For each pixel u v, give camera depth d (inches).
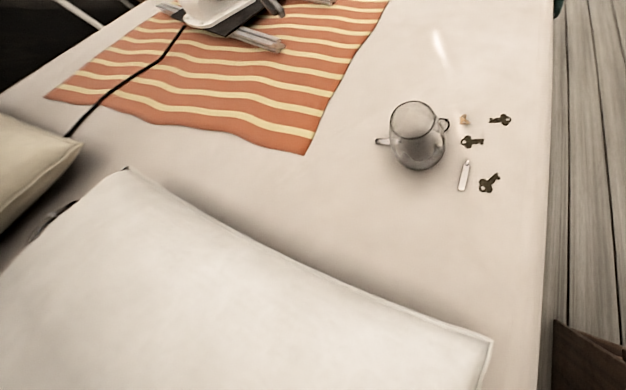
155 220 10.21
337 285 9.58
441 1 24.93
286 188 14.70
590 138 37.46
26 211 15.31
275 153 16.24
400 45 21.47
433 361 7.42
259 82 20.35
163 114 19.24
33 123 20.29
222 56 23.01
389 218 13.22
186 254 9.10
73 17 57.11
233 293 8.18
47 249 9.33
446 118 16.31
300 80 20.00
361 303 8.82
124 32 28.06
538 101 16.83
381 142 15.77
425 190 13.94
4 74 49.62
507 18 22.34
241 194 14.73
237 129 17.62
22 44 50.85
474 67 19.11
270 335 7.31
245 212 14.04
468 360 7.63
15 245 14.00
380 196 13.96
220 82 20.85
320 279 9.66
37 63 53.46
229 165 16.01
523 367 9.50
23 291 8.13
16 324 7.35
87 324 7.28
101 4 61.11
